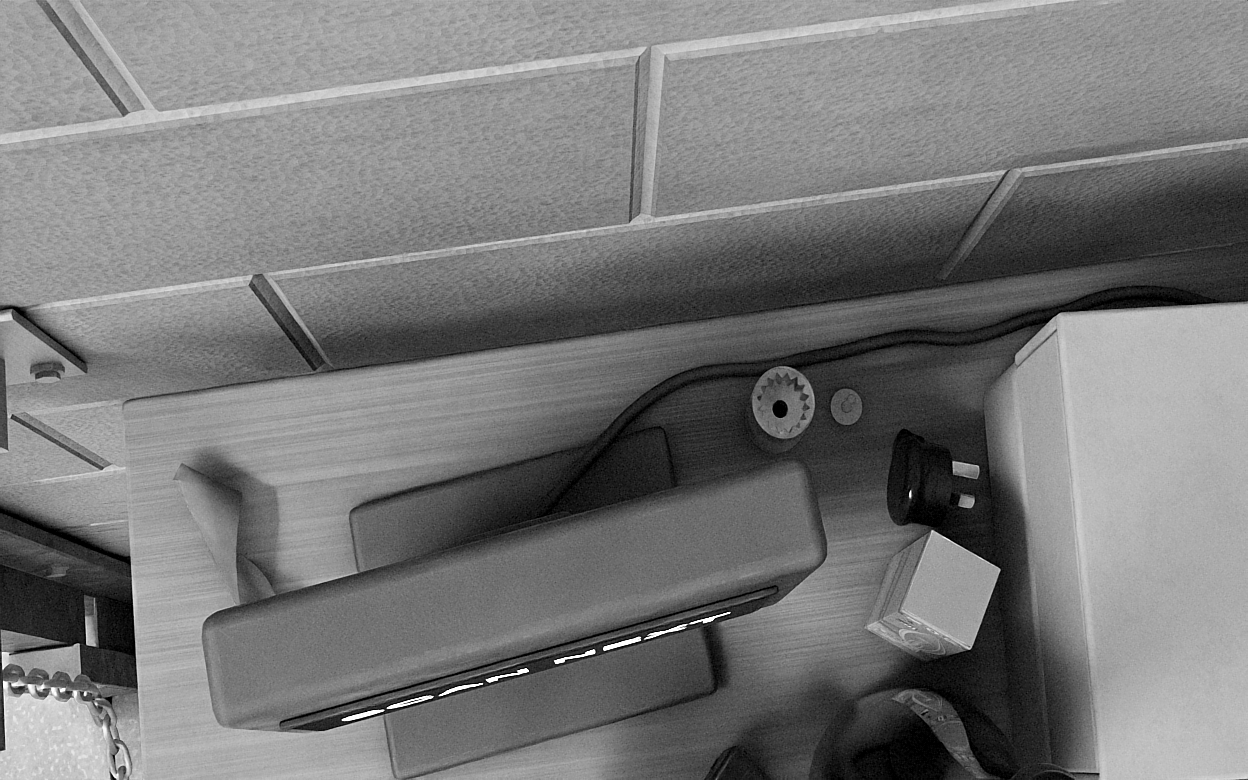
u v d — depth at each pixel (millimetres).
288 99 615
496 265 846
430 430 862
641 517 635
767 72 650
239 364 957
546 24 579
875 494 861
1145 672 692
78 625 1582
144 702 833
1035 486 768
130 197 679
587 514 638
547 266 861
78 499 1275
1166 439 710
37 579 1477
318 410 863
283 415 862
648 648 832
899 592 771
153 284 793
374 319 908
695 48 623
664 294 948
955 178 828
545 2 562
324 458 858
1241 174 884
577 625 629
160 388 984
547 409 866
